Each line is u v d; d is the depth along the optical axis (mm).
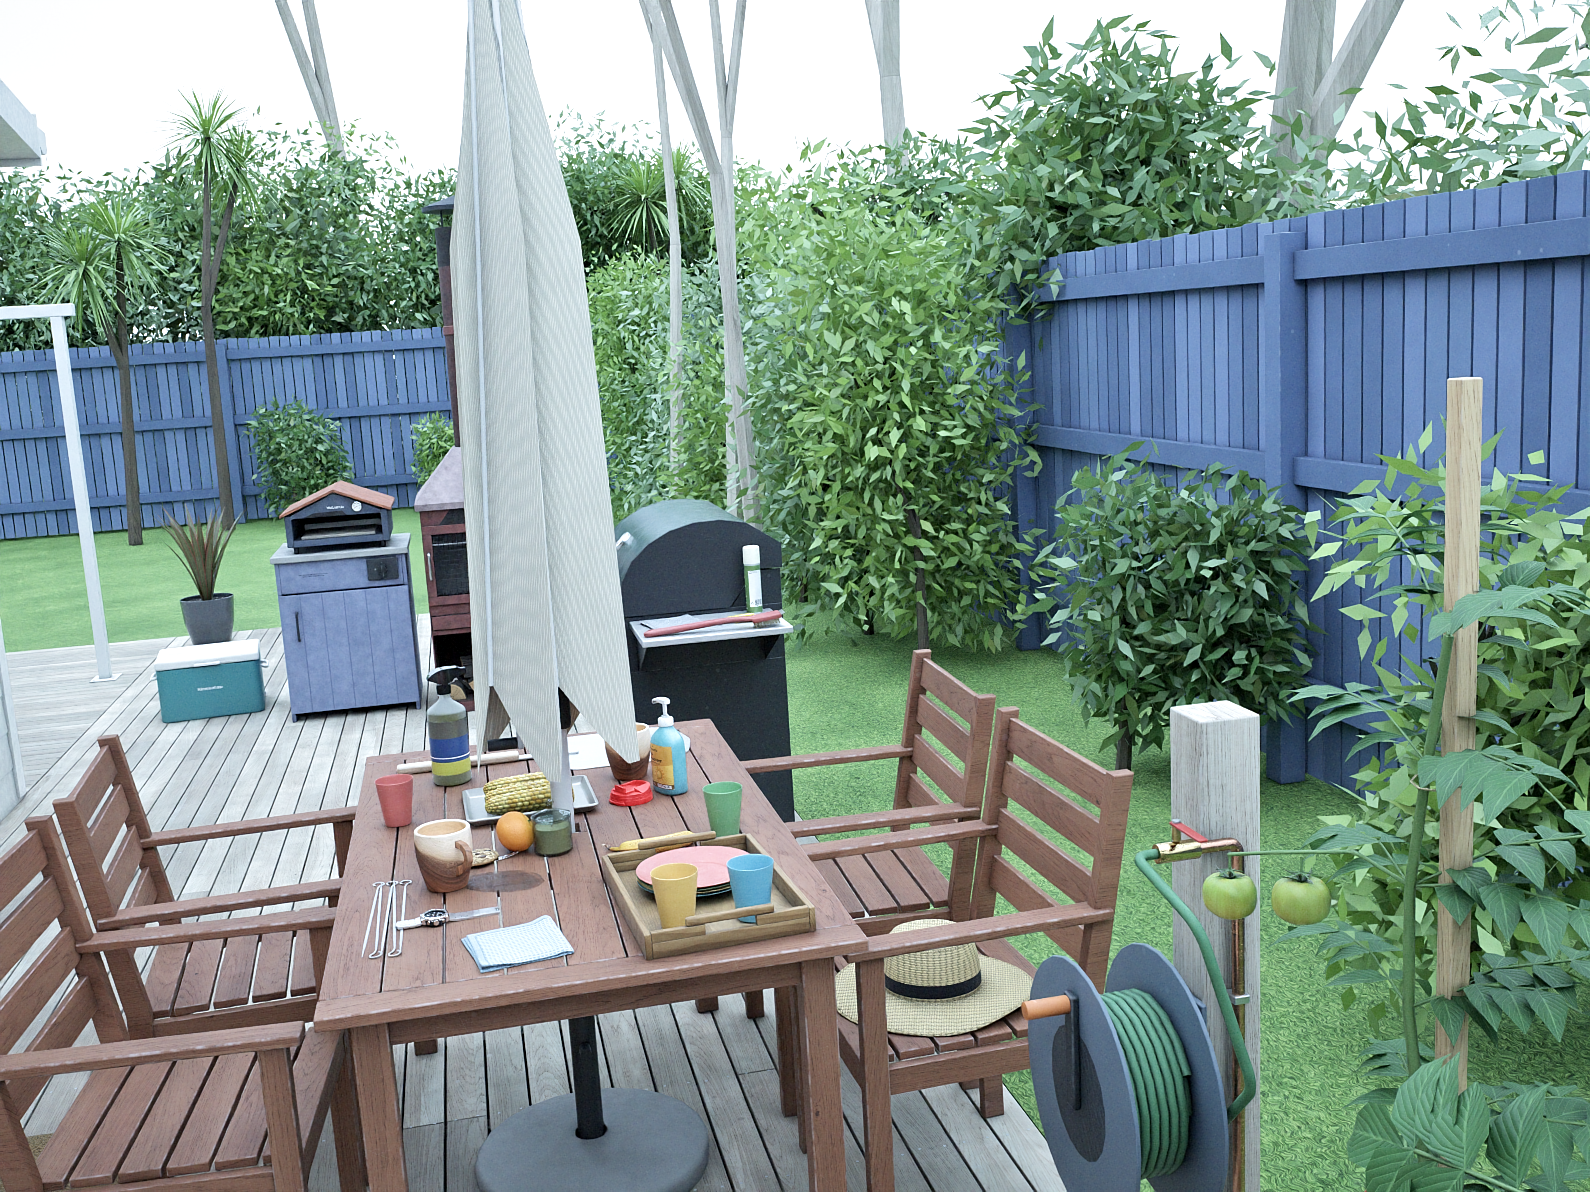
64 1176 2359
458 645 7616
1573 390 3918
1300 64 7883
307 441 15468
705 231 18633
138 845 3314
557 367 2778
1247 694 5129
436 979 2311
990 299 7313
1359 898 3275
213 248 16805
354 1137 2899
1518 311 4093
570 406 2794
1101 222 6954
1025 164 7745
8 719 5991
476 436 2785
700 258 18852
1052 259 7192
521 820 2858
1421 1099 854
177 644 9357
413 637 7212
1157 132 7344
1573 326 3896
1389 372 4687
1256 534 5047
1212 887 1560
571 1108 3231
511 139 2718
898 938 2567
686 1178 2993
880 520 7083
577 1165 3000
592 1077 3072
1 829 5704
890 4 15949
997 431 7617
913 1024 2699
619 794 3135
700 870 2640
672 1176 2977
